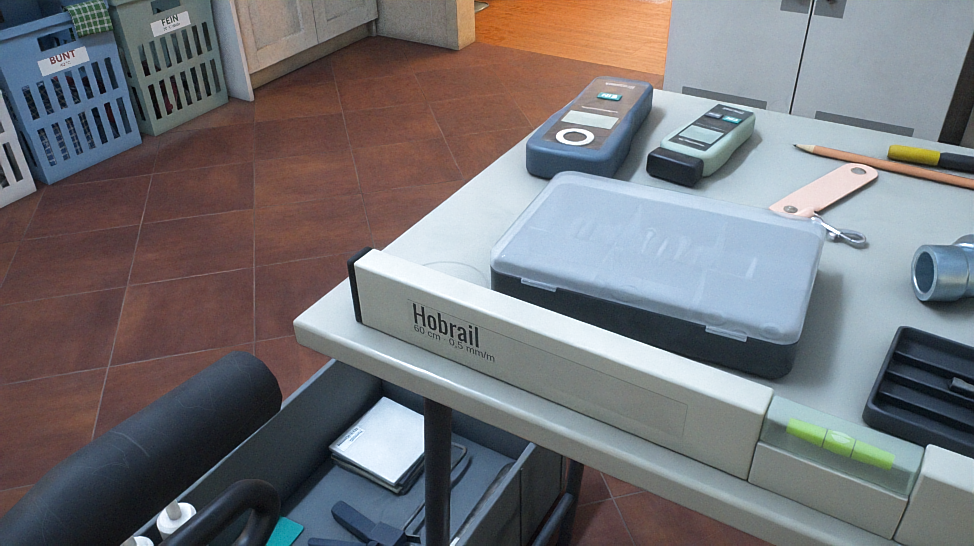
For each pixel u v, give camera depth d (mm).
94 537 251
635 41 3298
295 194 2267
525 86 2911
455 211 639
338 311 532
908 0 1988
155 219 2165
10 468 1439
